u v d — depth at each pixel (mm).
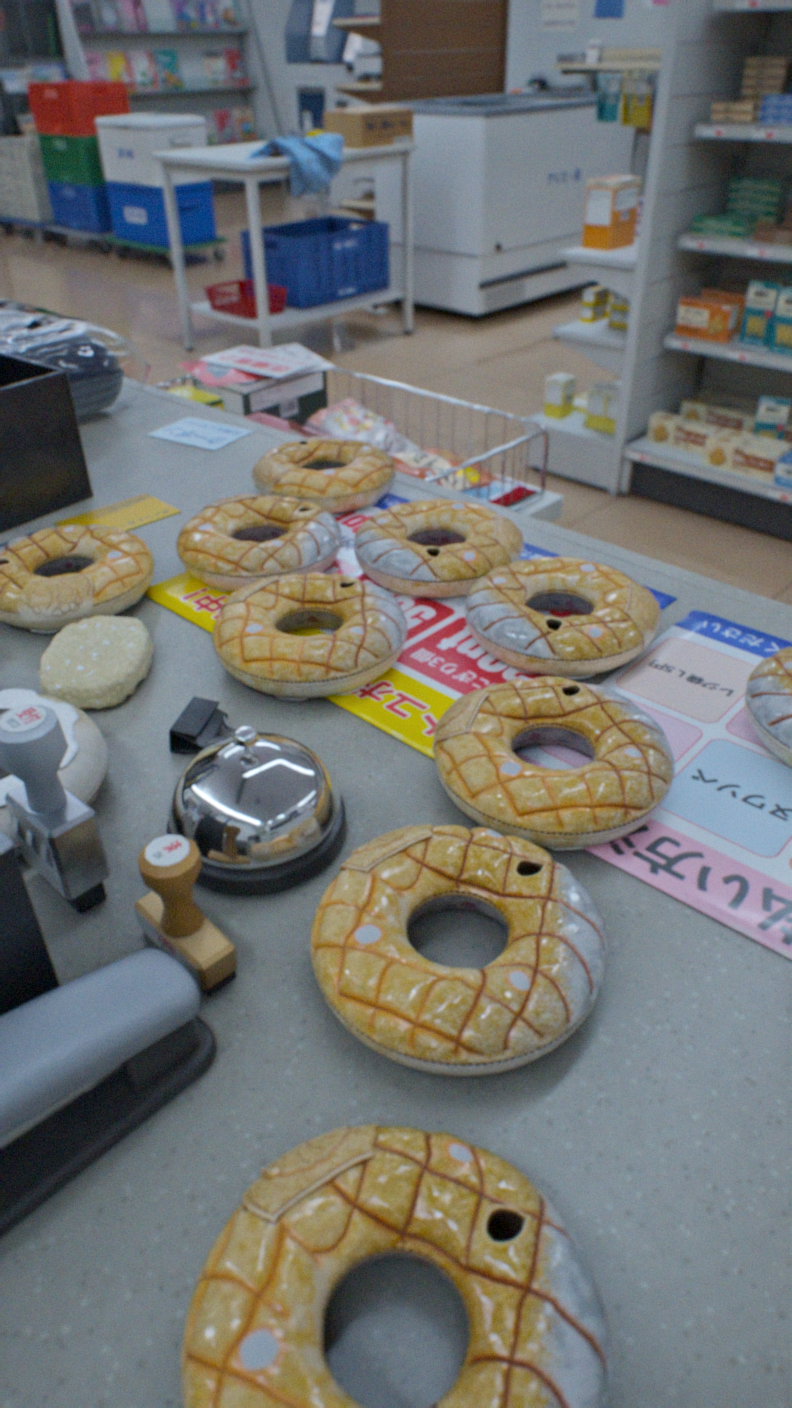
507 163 4106
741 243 2360
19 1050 297
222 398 1391
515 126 4053
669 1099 339
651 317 2559
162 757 506
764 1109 336
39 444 740
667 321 2628
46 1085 293
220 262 5755
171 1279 293
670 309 2614
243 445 892
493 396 3545
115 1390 269
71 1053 300
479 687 553
